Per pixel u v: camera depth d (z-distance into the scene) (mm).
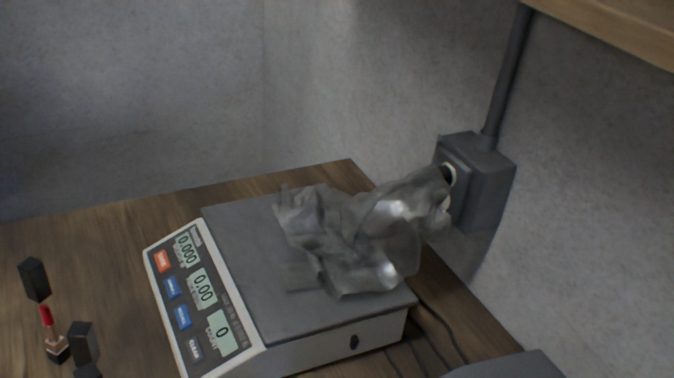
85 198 1629
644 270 620
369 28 1033
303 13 1275
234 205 907
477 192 761
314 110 1332
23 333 810
